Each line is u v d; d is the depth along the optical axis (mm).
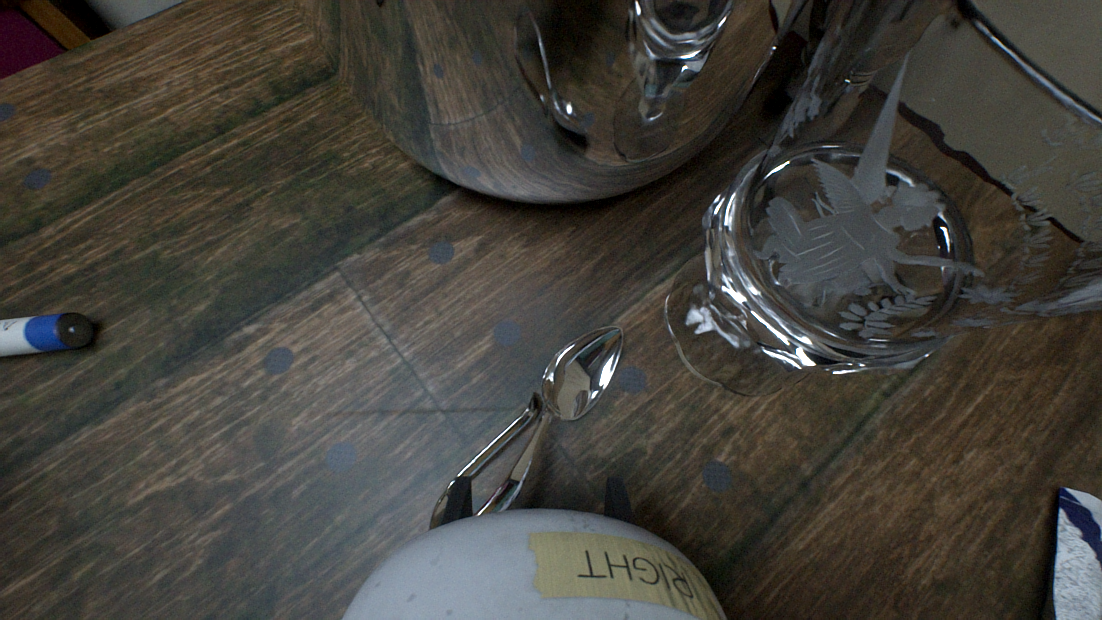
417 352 172
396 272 183
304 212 191
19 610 140
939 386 175
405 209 193
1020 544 157
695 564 151
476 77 110
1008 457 167
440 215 193
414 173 200
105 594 142
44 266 178
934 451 167
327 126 206
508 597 60
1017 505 161
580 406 164
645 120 128
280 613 142
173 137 201
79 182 192
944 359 179
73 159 195
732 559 152
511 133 127
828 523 157
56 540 147
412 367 170
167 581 144
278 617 142
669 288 185
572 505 156
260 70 216
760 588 149
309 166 199
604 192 164
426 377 169
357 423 162
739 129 215
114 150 198
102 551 146
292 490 154
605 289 184
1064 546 151
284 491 154
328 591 145
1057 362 180
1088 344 184
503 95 114
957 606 150
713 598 75
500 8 92
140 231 185
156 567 145
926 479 163
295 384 166
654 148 143
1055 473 166
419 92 121
